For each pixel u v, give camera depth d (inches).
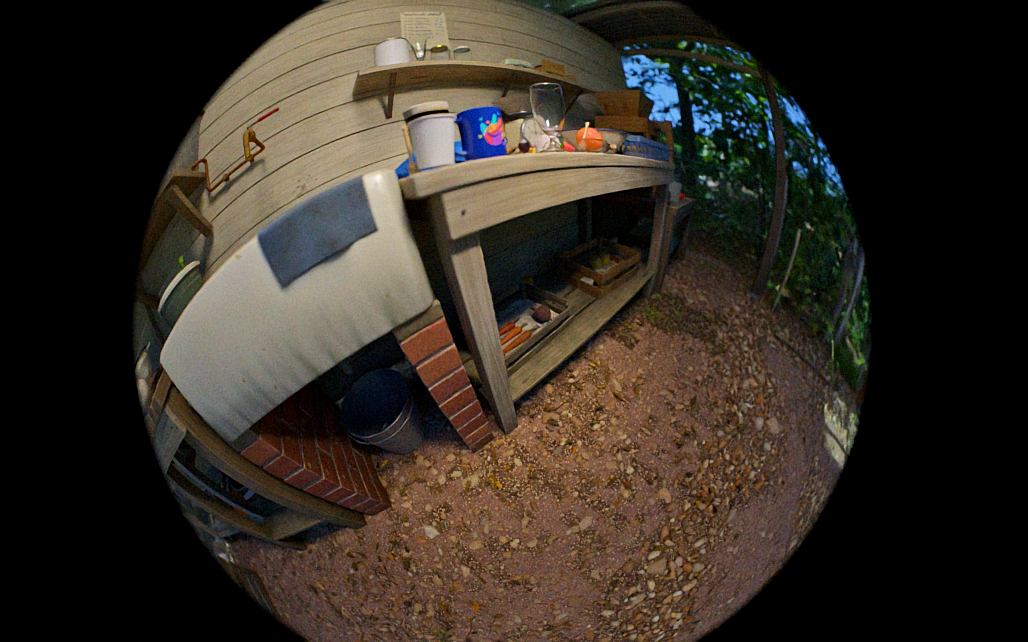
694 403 29.07
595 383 37.69
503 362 23.62
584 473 26.72
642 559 14.76
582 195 18.55
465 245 14.96
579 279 43.74
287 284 8.87
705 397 29.67
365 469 26.16
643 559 14.70
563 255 46.89
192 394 4.26
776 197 23.34
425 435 34.24
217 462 5.51
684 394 31.31
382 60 12.13
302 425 17.85
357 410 30.74
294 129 13.36
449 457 31.15
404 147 25.62
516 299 43.78
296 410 18.31
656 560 13.93
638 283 44.08
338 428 26.74
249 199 13.93
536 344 35.09
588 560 16.85
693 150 82.51
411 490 27.13
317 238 9.00
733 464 19.01
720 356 34.81
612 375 38.09
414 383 43.60
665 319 45.55
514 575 16.93
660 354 39.09
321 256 9.59
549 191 16.07
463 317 19.22
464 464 30.04
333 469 18.38
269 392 9.72
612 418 31.92
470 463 30.16
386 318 14.07
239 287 6.63
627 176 21.80
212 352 5.82
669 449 25.53
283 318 9.33
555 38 22.36
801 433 12.57
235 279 6.28
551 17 16.67
